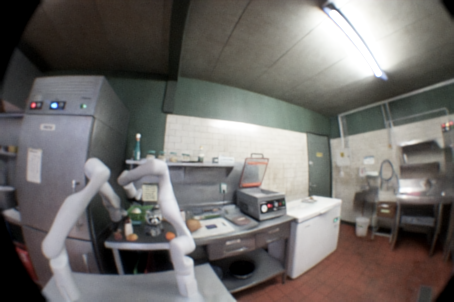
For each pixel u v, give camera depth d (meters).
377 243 1.400
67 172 0.472
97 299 0.226
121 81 1.253
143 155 1.316
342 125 2.713
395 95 1.587
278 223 1.136
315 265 1.369
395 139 1.689
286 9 0.745
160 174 0.662
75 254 0.386
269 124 2.127
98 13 0.499
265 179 1.962
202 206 1.509
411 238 1.087
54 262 0.166
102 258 0.527
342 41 0.942
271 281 1.202
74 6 0.316
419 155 1.277
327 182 2.738
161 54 1.167
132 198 0.795
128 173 0.677
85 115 0.567
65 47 0.596
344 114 2.656
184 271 0.469
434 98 0.976
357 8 0.571
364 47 0.902
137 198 0.787
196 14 0.788
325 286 0.962
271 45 1.142
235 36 1.044
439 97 0.888
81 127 0.545
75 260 0.371
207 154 1.643
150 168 0.616
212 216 1.282
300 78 1.650
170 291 0.450
